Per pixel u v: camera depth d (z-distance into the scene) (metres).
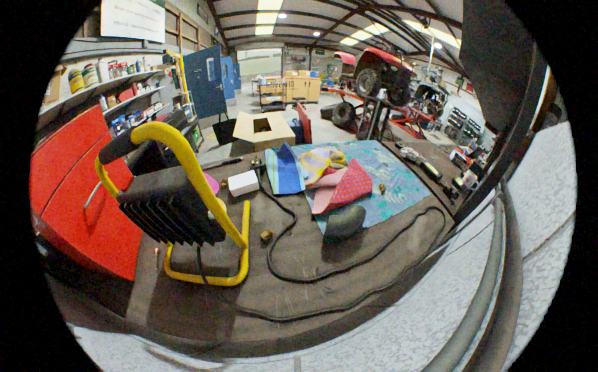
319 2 2.461
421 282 0.211
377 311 0.212
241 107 4.320
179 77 1.654
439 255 0.284
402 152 0.542
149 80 0.824
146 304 0.097
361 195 0.346
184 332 0.098
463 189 0.389
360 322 0.196
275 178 0.373
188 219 0.127
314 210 0.319
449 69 3.233
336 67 7.564
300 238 0.273
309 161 0.424
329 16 3.525
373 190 0.377
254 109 4.013
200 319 0.130
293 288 0.203
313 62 8.054
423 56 4.375
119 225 0.128
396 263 0.229
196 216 0.134
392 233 0.282
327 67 8.777
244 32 4.439
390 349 0.064
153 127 0.062
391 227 0.293
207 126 2.986
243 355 0.127
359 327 0.172
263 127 2.617
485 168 0.453
